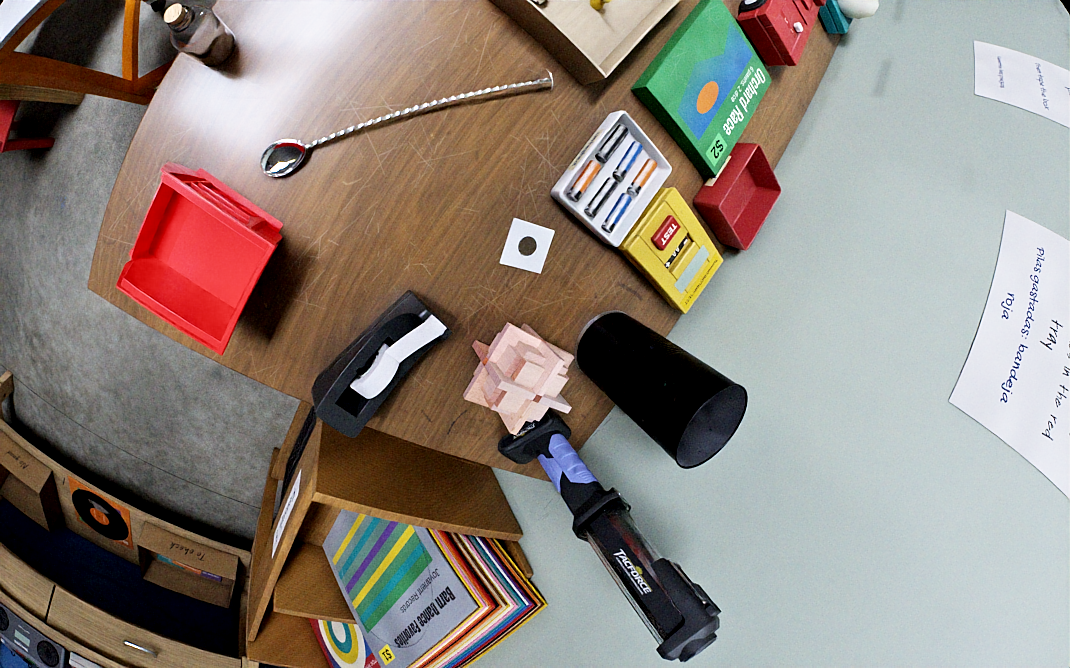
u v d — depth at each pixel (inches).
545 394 14.70
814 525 10.93
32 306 18.00
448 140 12.14
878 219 12.99
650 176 15.93
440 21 9.88
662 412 12.97
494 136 12.71
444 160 12.42
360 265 12.83
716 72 13.63
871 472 10.02
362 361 12.75
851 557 9.11
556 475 15.99
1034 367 4.94
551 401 14.51
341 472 17.08
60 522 21.27
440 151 12.21
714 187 16.70
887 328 11.46
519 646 17.99
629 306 18.89
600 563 17.51
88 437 28.17
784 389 14.56
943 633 4.37
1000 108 5.91
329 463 17.02
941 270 9.72
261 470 44.18
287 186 10.49
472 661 19.41
